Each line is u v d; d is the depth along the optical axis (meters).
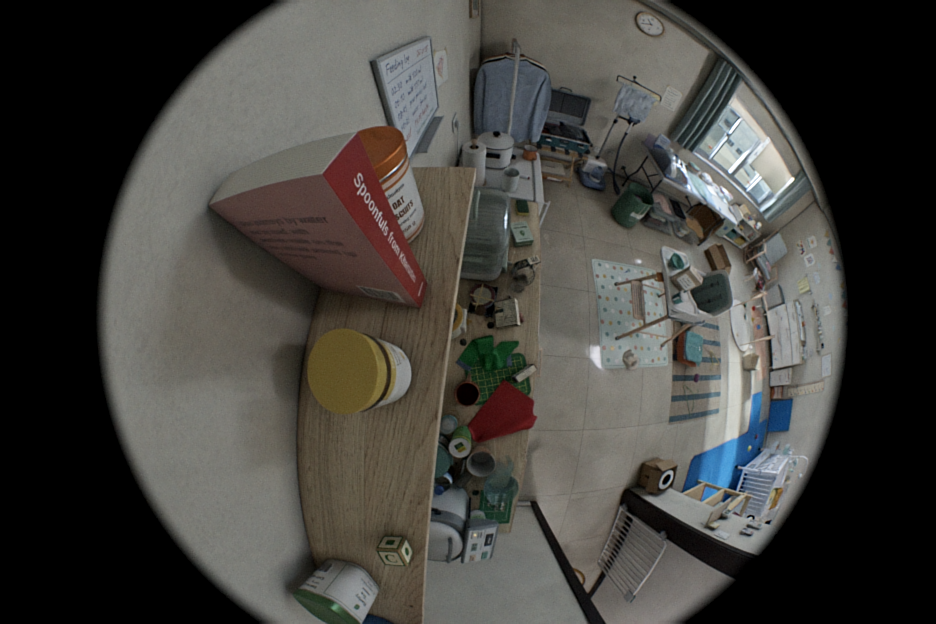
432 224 0.299
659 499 1.015
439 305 0.268
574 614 0.238
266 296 0.181
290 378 0.225
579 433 1.530
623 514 1.271
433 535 0.437
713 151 1.193
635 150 1.796
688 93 0.692
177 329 0.070
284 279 0.206
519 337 0.881
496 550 0.800
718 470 1.216
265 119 0.098
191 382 0.081
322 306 0.269
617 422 1.536
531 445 1.519
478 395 0.802
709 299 1.037
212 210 0.088
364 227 0.114
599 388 1.619
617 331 1.736
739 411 1.406
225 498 0.075
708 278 1.055
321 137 0.192
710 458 1.296
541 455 1.495
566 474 1.440
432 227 0.297
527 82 0.928
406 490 0.210
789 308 1.042
